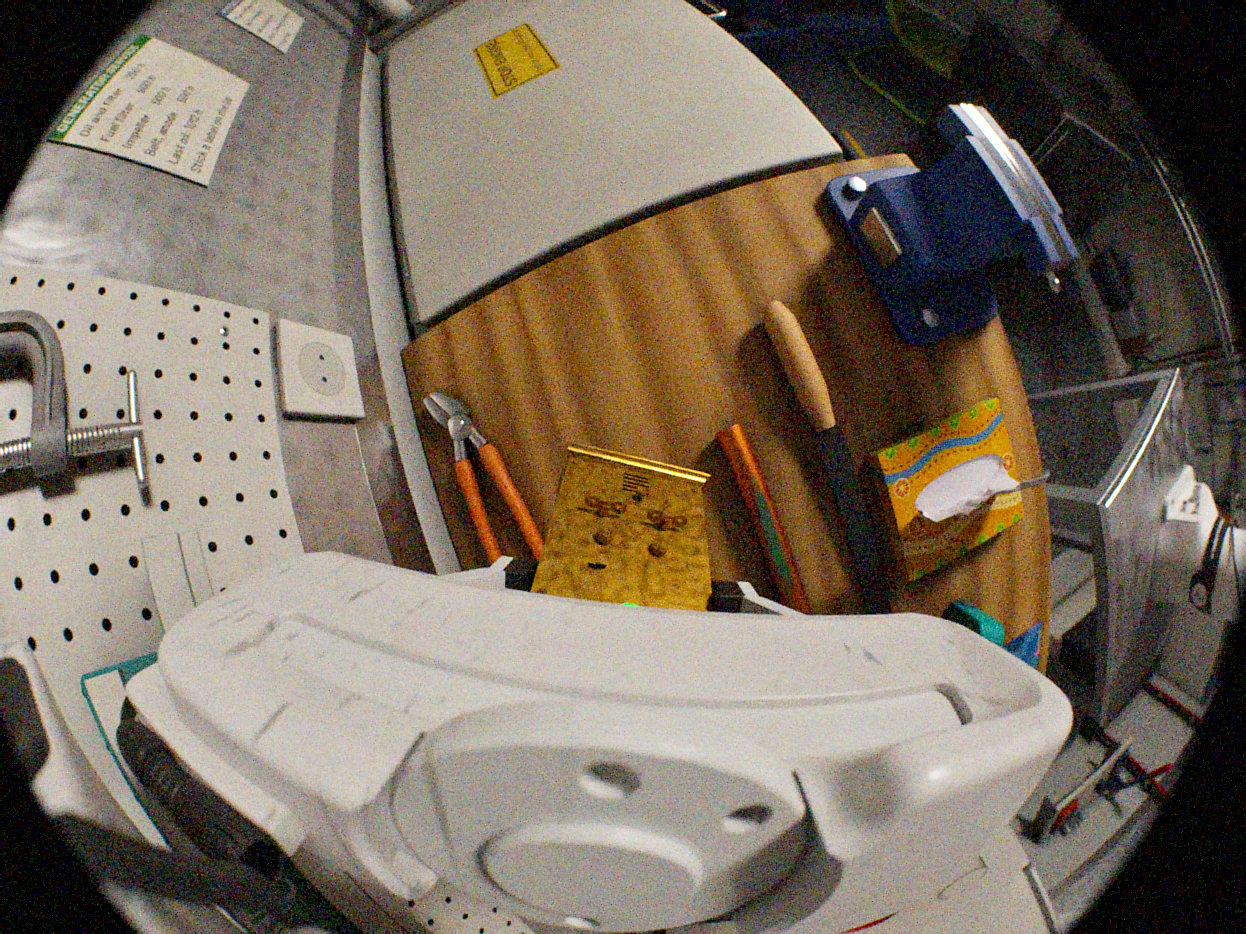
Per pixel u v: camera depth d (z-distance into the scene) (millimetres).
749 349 298
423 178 384
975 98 363
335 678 53
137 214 93
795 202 276
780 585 283
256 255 215
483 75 358
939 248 186
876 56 818
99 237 66
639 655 73
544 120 339
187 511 130
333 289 307
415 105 391
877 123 901
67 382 58
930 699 54
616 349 327
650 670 68
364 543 277
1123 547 166
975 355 240
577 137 330
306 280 272
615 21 305
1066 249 109
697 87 291
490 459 344
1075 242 585
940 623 79
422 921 125
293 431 238
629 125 315
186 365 140
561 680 63
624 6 298
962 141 131
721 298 301
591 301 330
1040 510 222
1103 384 291
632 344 323
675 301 311
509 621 81
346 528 264
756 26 806
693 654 74
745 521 306
